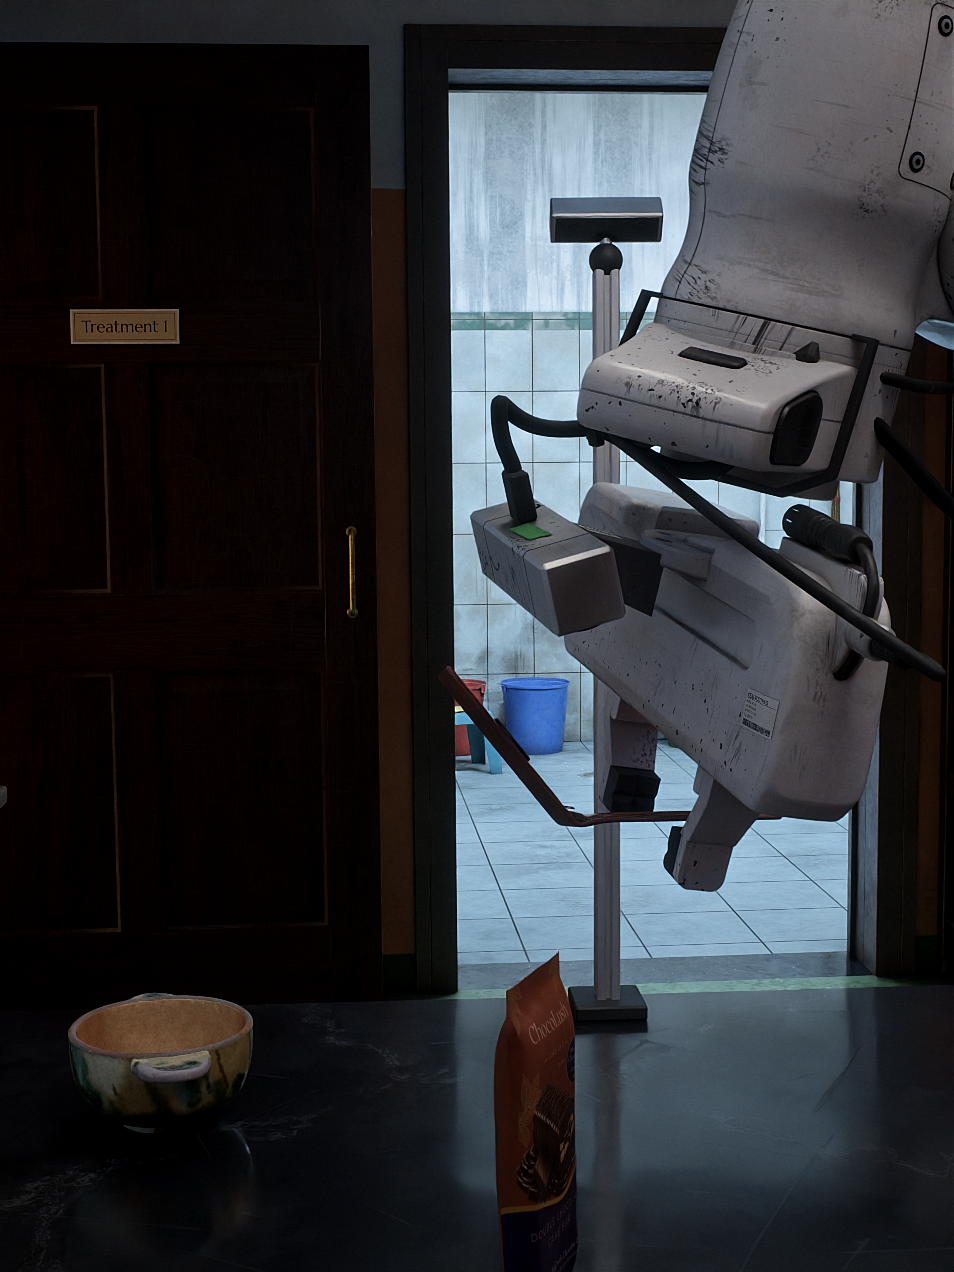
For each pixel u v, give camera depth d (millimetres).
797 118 532
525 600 570
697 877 584
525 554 555
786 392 515
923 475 577
